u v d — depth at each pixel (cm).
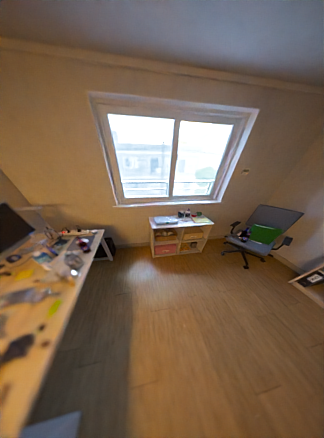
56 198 122.1
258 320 105.2
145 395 70.5
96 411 65.8
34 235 111.8
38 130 86.6
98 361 82.3
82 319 104.2
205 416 64.9
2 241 71.6
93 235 119.7
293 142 123.9
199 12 49.8
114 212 145.5
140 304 115.8
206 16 51.1
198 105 95.2
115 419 63.8
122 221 157.1
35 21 53.8
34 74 70.5
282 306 115.9
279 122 109.2
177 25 54.6
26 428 58.7
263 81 87.8
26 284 71.4
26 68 68.7
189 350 87.7
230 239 157.8
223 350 88.0
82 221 146.6
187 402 68.6
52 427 52.5
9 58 65.7
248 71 80.9
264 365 81.7
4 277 75.5
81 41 62.4
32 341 48.0
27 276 75.5
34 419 63.5
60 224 144.2
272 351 87.8
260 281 140.4
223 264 163.5
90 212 139.9
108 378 75.9
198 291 128.4
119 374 77.4
